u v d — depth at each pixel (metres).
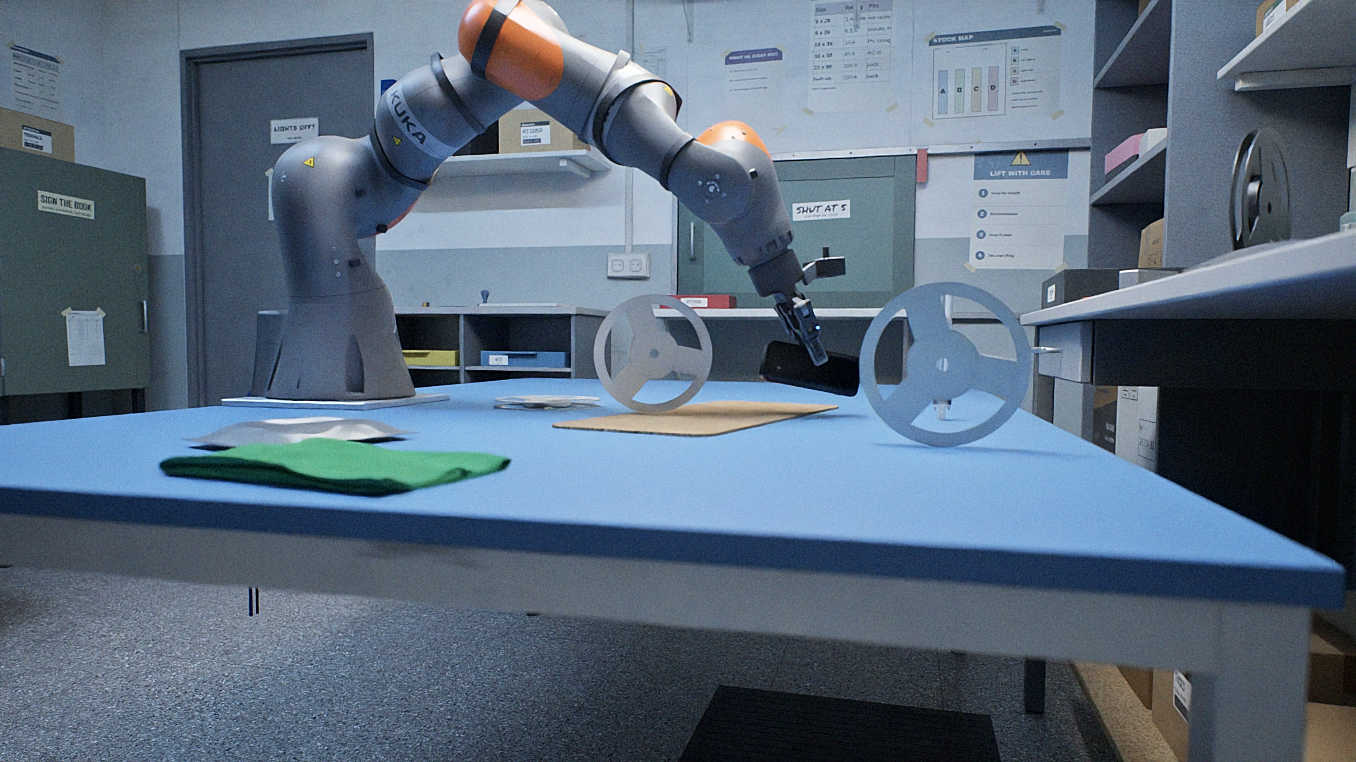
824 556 0.485
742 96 3.055
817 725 1.824
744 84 3.051
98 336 3.323
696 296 2.844
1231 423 1.852
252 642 2.310
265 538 0.586
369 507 0.555
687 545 0.504
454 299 3.386
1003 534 0.492
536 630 2.426
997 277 2.868
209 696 1.959
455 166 3.153
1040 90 2.805
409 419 1.178
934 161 2.902
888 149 2.905
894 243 2.919
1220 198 1.836
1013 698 1.986
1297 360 1.317
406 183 1.408
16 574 2.953
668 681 2.069
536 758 1.681
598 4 3.176
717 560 0.500
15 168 3.002
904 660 2.220
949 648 0.481
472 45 1.196
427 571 0.557
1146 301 0.915
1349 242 0.498
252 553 0.589
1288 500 1.832
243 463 0.651
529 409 1.346
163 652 2.231
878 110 2.940
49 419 3.567
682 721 1.851
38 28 3.487
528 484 0.650
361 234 1.462
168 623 2.458
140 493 0.599
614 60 1.217
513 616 2.548
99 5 3.746
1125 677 1.618
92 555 0.622
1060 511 0.562
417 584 0.559
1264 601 0.433
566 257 3.257
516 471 0.714
